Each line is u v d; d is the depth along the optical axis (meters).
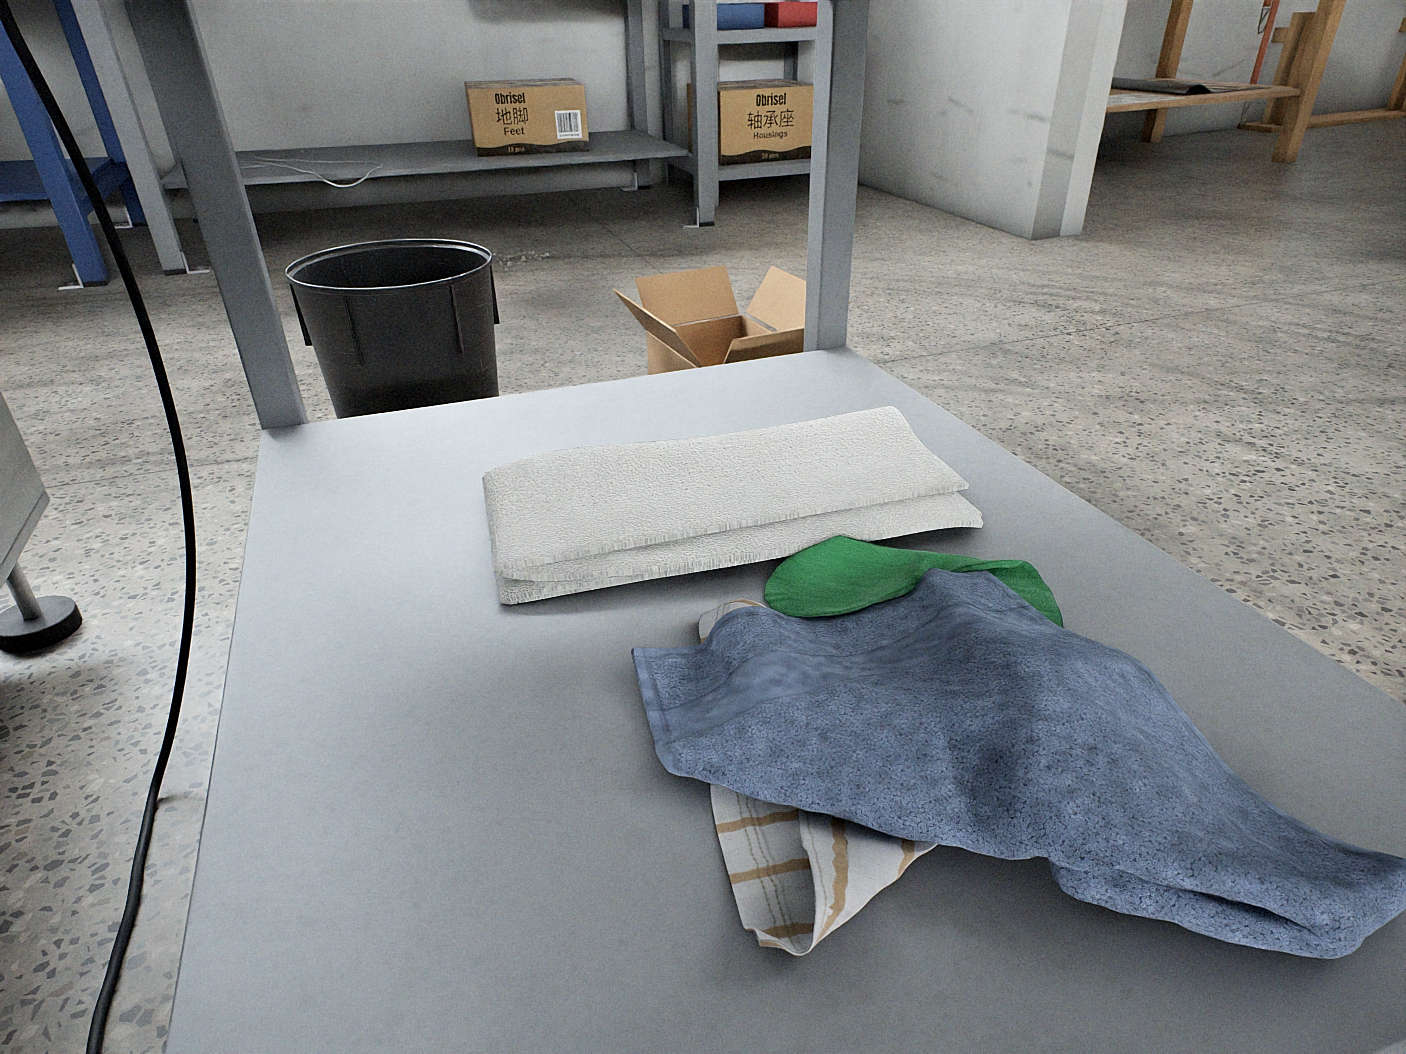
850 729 0.458
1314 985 0.370
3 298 1.963
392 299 1.032
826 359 0.999
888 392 0.913
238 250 0.787
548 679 0.538
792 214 2.604
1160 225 2.368
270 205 2.725
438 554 0.662
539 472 0.690
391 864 0.426
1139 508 1.104
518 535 0.642
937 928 0.392
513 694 0.527
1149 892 0.385
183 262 2.116
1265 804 0.440
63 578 1.015
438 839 0.438
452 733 0.500
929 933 0.390
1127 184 2.851
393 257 1.224
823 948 0.384
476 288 1.099
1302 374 1.462
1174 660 0.543
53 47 2.404
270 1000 0.371
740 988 0.370
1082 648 0.507
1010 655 0.479
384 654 0.562
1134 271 2.004
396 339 1.057
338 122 2.684
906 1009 0.361
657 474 0.708
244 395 1.475
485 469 0.781
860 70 0.896
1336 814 0.443
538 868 0.422
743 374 0.965
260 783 0.472
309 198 2.750
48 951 0.620
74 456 1.286
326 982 0.377
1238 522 1.071
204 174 0.753
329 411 1.413
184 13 0.702
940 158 2.555
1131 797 0.401
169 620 0.942
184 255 2.114
